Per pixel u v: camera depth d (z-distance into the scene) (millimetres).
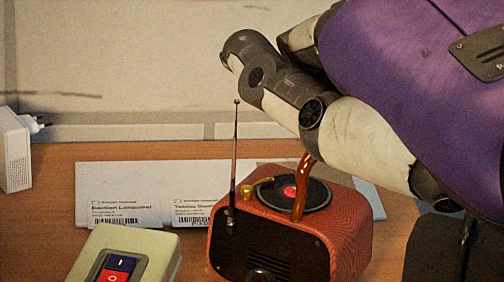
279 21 1391
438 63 572
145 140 1445
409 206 1333
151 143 1421
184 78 1411
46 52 1374
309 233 1107
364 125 592
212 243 1168
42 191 1319
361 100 601
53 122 1419
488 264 929
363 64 597
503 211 520
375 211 1309
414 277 956
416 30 596
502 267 927
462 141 534
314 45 657
